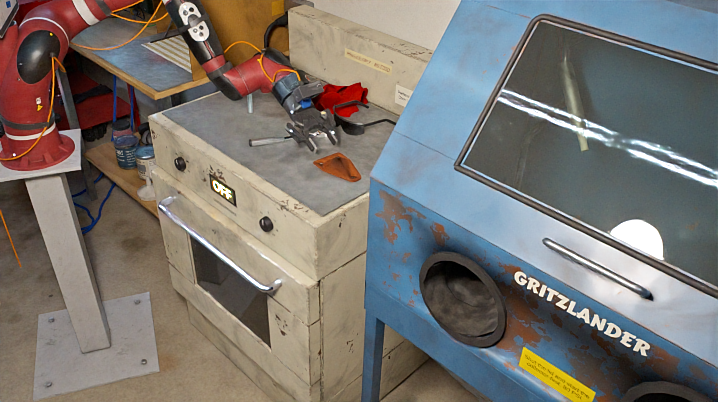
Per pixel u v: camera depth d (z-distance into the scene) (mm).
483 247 1085
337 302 1658
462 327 1228
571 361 1043
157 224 2934
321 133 1775
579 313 989
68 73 3819
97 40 2409
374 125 1852
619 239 954
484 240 1077
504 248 1049
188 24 1657
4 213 2973
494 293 1099
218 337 2246
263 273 1679
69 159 1824
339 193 1556
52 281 2597
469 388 1461
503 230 1056
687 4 992
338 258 1571
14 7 1681
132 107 3121
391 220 1237
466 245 1113
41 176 1845
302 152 1714
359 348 1859
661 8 992
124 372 2206
